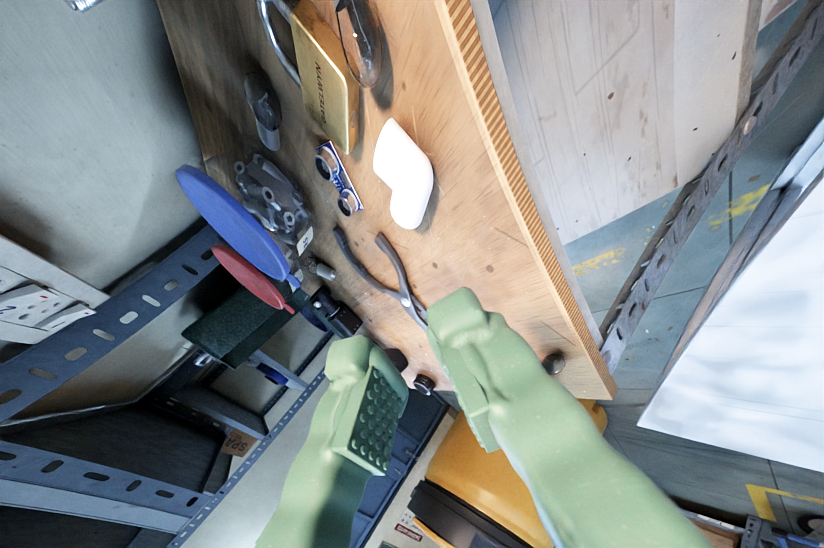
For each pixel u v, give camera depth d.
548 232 0.232
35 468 0.416
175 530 0.490
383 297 0.385
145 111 0.304
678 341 0.560
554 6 0.385
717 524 1.982
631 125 0.415
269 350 2.179
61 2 0.230
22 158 0.264
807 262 0.265
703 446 1.575
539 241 0.210
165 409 1.047
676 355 0.547
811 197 0.239
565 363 0.294
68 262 0.359
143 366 0.809
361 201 0.265
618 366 1.375
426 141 0.193
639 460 2.025
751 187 0.760
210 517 2.097
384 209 0.257
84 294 0.331
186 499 0.491
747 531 1.898
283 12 0.184
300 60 0.191
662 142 0.414
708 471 1.744
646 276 0.329
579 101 0.421
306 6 0.180
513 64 0.429
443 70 0.164
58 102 0.256
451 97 0.170
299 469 0.073
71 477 0.430
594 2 0.372
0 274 0.256
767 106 0.411
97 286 0.420
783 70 0.411
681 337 0.561
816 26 0.430
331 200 0.288
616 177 0.456
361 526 2.813
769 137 0.704
